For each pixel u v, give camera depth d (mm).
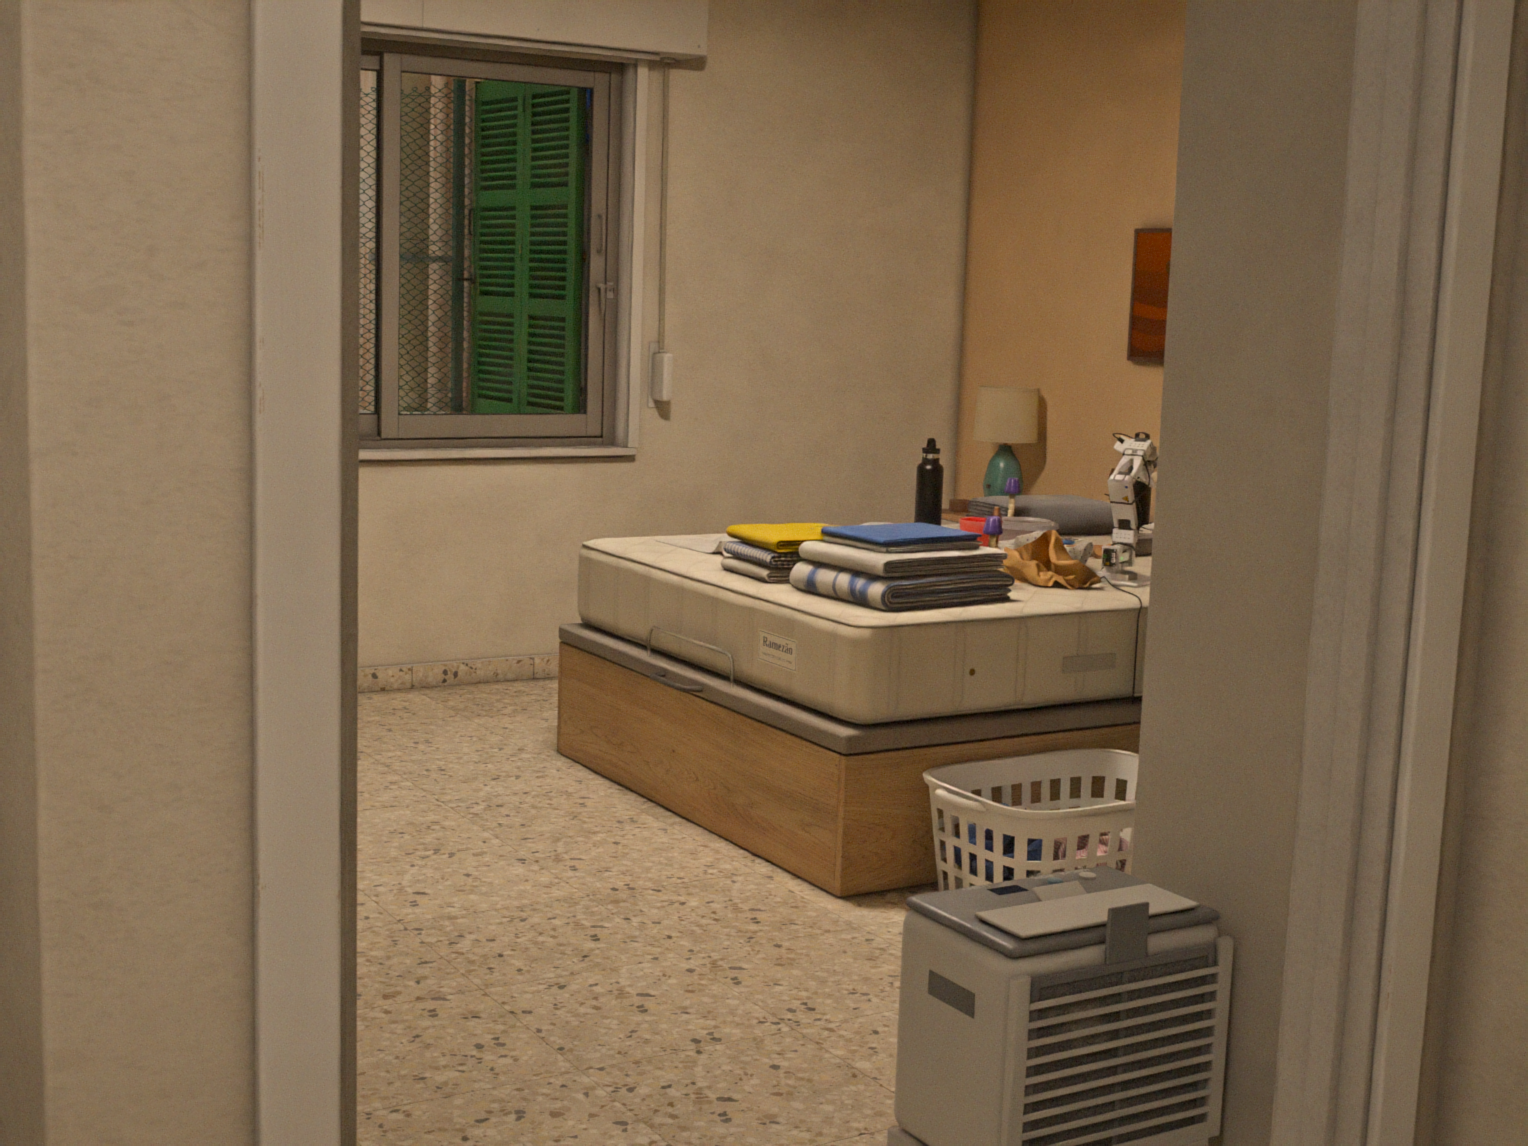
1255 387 2310
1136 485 5756
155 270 1085
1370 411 1658
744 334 6346
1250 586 2332
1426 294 1617
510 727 5458
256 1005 1170
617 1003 3405
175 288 1092
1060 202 6307
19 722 1130
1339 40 2174
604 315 6158
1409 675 1659
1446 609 1658
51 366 1064
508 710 5671
